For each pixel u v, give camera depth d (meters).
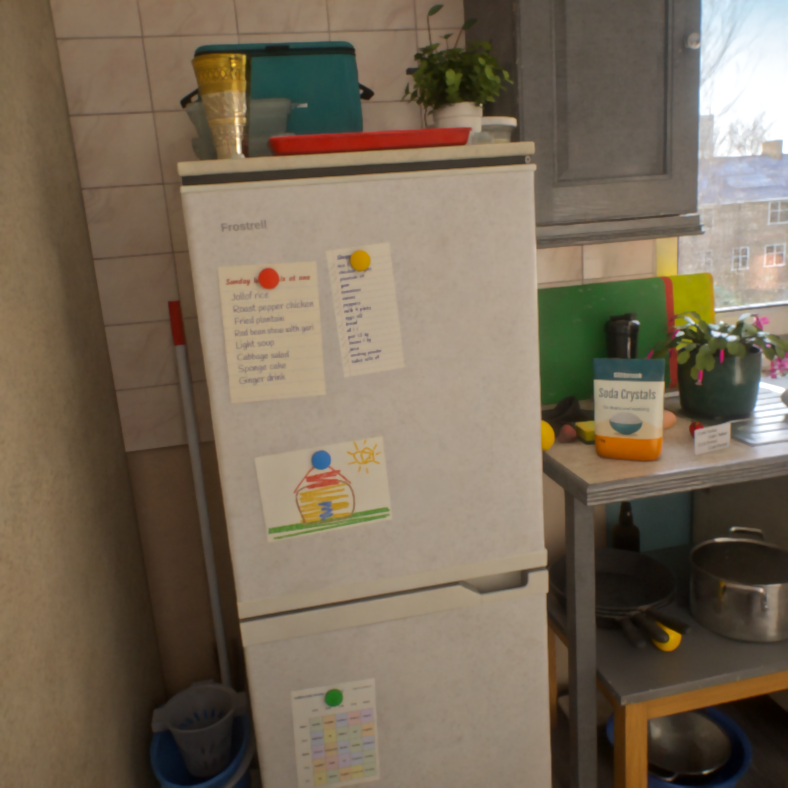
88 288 1.549
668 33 1.477
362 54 1.662
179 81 1.595
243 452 1.150
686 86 1.506
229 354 1.111
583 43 1.444
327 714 1.278
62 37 1.531
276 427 1.152
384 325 1.152
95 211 1.615
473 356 1.196
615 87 1.476
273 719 1.261
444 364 1.188
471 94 1.219
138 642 1.620
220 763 1.502
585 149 1.490
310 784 1.301
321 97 1.376
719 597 1.595
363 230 1.114
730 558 1.778
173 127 1.612
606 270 1.900
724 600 1.588
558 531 2.023
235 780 1.355
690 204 1.564
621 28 1.453
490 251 1.164
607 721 1.933
